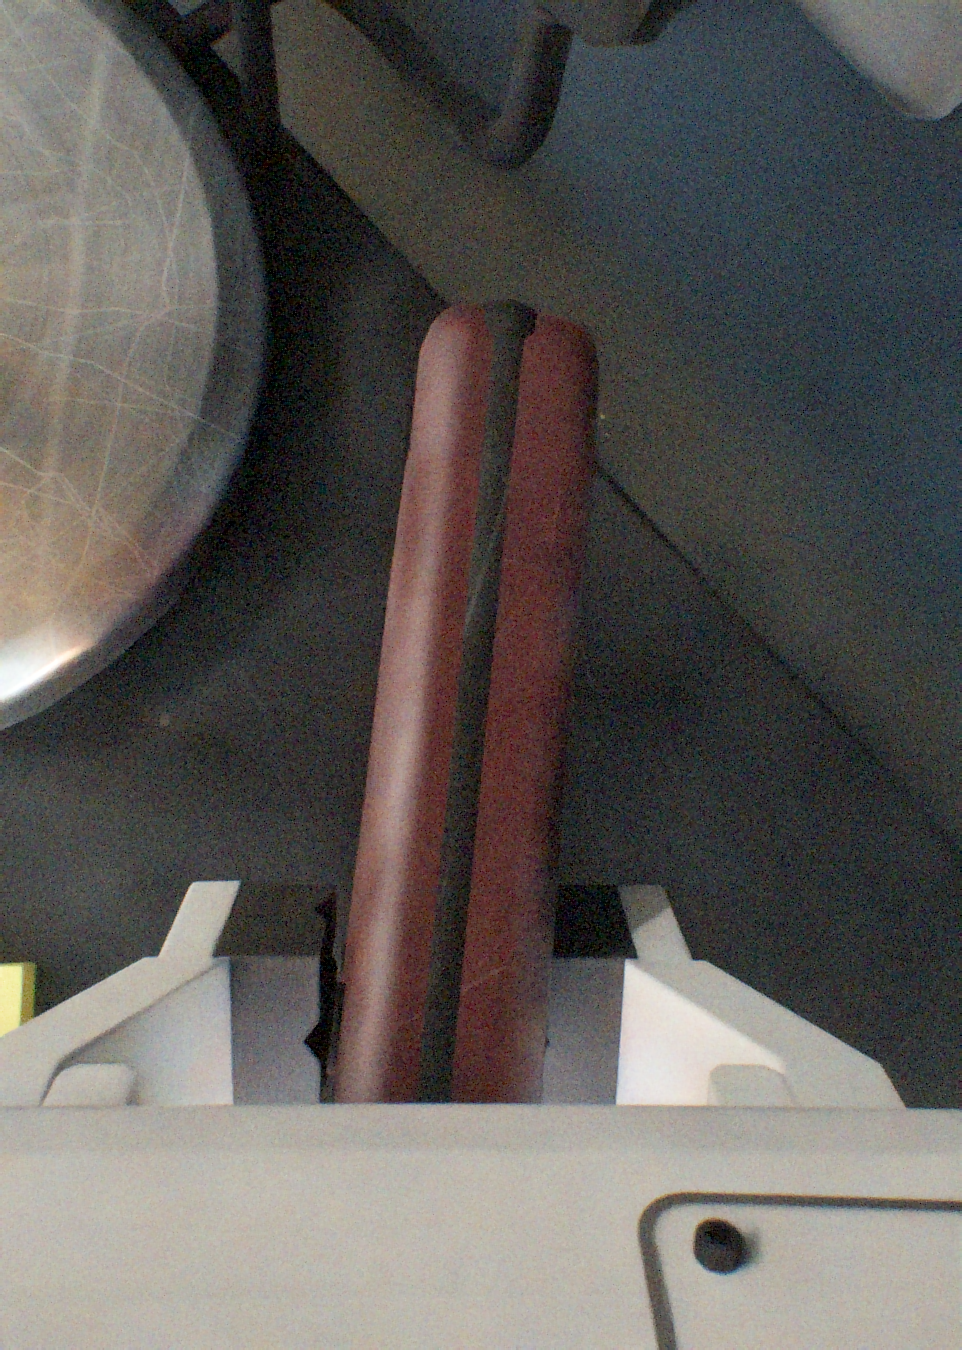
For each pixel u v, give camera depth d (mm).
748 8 196
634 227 263
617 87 235
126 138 216
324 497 227
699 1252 62
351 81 319
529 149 162
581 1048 110
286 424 229
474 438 109
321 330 233
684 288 264
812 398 255
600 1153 69
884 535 270
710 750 226
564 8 111
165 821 211
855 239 213
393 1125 72
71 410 204
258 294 217
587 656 227
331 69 323
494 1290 60
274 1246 62
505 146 163
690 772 224
